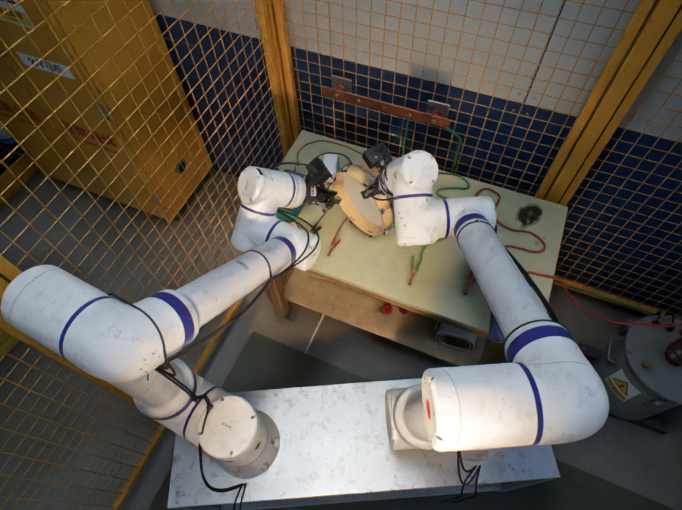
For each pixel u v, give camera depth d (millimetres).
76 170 2518
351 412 1469
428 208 1130
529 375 664
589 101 1413
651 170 1633
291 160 1857
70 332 708
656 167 1616
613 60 1288
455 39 1531
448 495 1872
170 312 783
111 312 729
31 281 753
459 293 1526
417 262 1593
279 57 1763
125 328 715
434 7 1472
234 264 992
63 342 711
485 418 636
